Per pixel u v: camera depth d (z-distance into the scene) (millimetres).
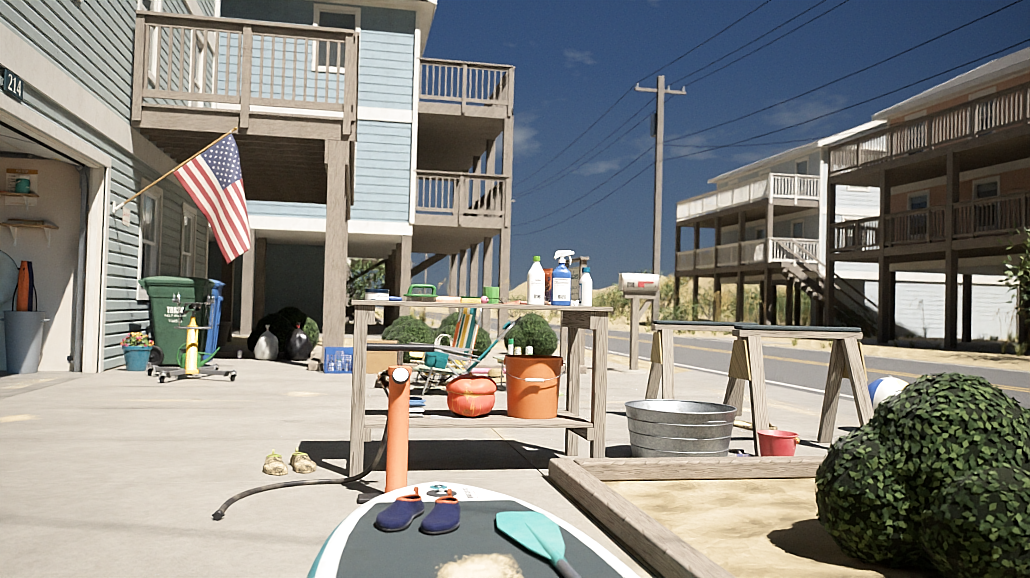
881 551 2509
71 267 8559
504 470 3929
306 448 4376
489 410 4018
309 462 3809
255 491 3308
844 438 2687
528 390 4005
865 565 2580
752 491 3617
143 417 5351
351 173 12487
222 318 15387
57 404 5877
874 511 2488
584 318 4002
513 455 4336
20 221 8470
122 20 8902
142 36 9218
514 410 4045
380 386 7803
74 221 8572
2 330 8420
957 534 2309
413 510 2381
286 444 4483
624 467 3750
